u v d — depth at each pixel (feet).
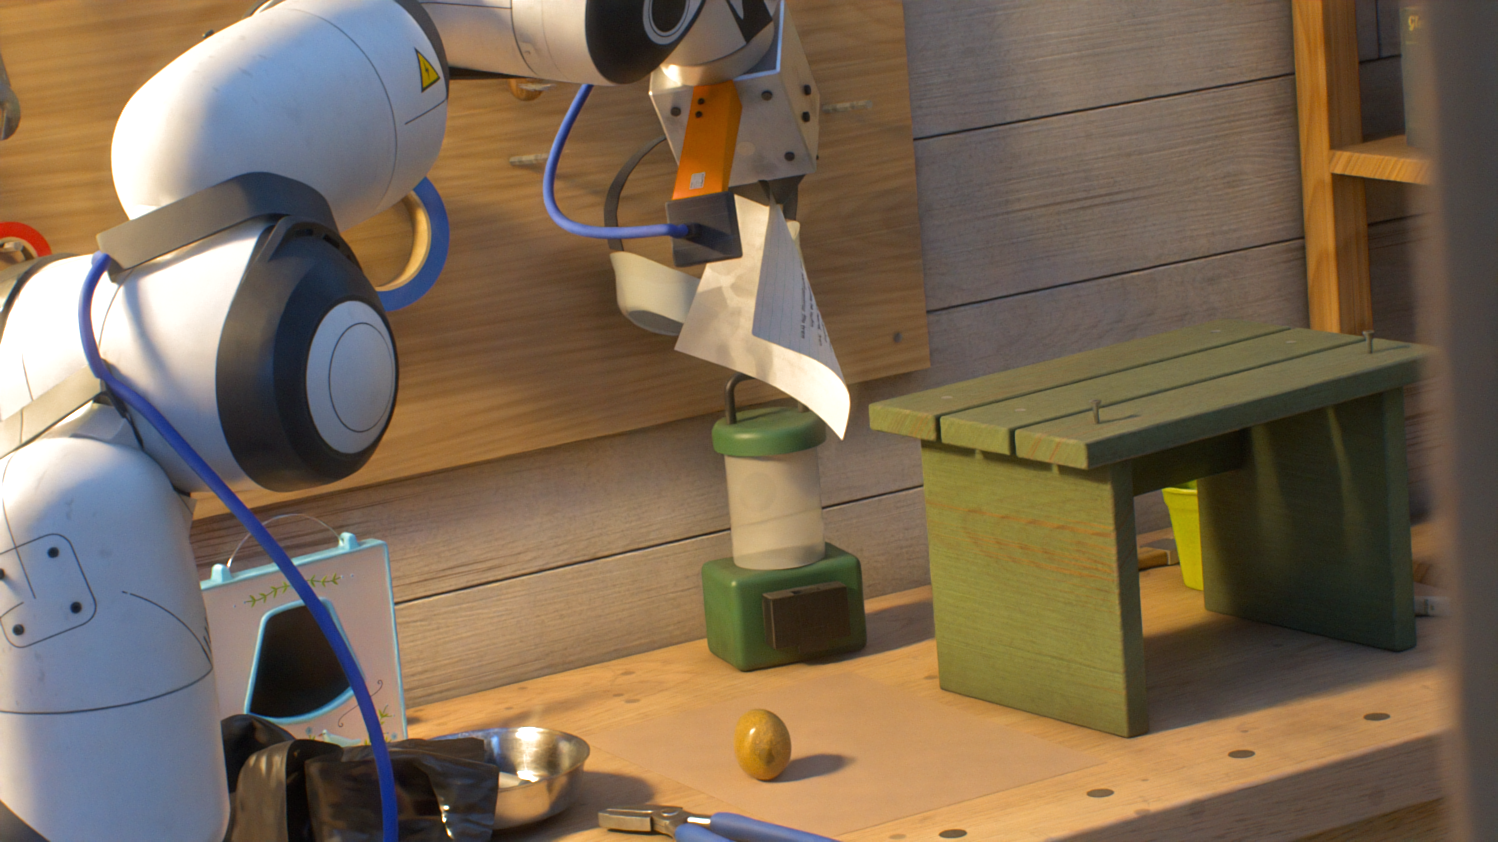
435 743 9.209
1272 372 9.549
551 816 9.037
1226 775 8.899
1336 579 9.861
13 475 5.758
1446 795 9.140
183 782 5.819
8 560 5.723
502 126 9.890
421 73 6.283
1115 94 10.923
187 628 5.817
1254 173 11.203
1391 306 11.519
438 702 10.060
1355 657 9.735
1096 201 10.936
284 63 6.082
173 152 5.981
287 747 8.497
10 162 9.248
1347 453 9.747
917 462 10.743
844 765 9.222
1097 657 9.261
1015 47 10.734
